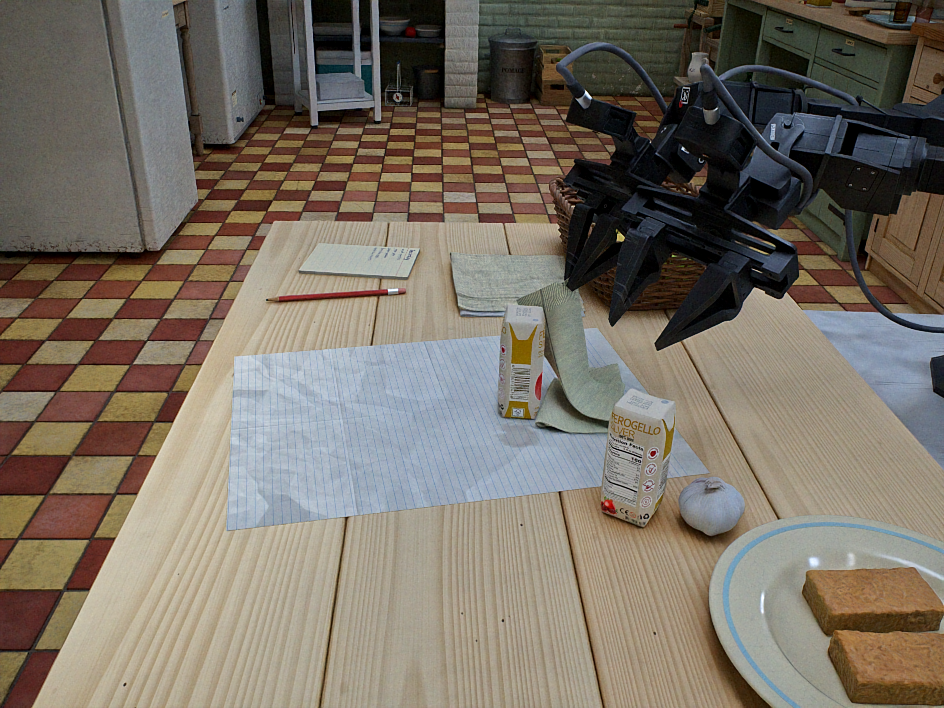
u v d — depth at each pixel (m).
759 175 0.679
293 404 0.847
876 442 0.812
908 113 0.865
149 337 2.660
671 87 6.127
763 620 0.582
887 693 0.531
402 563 0.649
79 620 0.590
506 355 0.798
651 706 0.539
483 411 0.844
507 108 5.684
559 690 0.548
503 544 0.671
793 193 0.683
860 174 0.683
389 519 0.695
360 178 4.196
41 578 1.715
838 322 1.271
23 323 2.718
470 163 4.482
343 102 5.083
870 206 0.710
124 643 0.573
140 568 0.637
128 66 2.859
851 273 3.259
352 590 0.623
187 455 0.767
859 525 0.667
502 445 0.792
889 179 0.675
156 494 0.716
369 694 0.542
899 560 0.639
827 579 0.605
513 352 0.794
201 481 0.733
